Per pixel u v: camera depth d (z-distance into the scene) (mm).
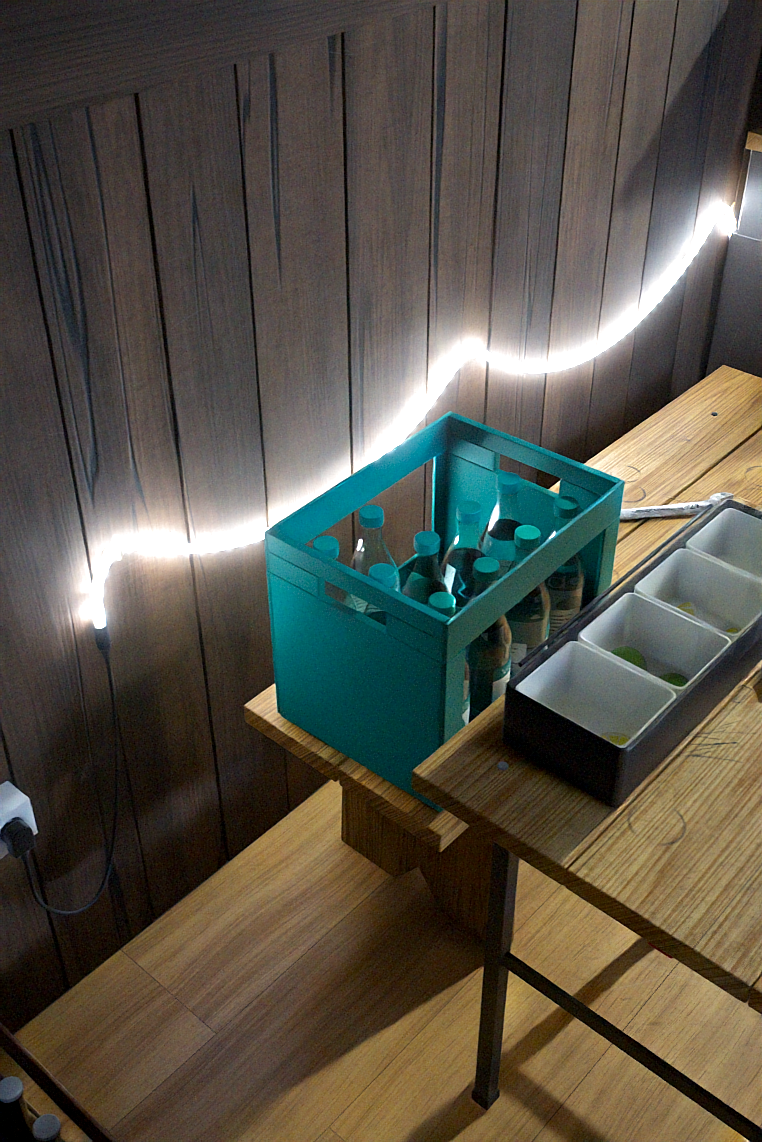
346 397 1896
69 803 1788
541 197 2073
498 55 1841
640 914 1182
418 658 1528
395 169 1769
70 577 1609
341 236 1741
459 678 1540
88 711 1739
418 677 1546
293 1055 1878
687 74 2271
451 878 2017
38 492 1512
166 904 2081
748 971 1131
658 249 2457
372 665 1597
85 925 1933
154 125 1423
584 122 2080
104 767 1814
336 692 1681
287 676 1742
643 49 2126
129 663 1766
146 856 1983
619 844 1249
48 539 1554
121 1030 1912
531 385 2296
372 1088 1835
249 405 1736
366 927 2061
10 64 1258
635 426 2703
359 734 1693
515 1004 1945
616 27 2039
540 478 2469
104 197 1412
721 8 2268
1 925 1784
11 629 1568
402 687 1578
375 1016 1929
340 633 1610
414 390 2023
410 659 1539
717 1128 1783
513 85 1894
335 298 1784
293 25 1518
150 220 1480
